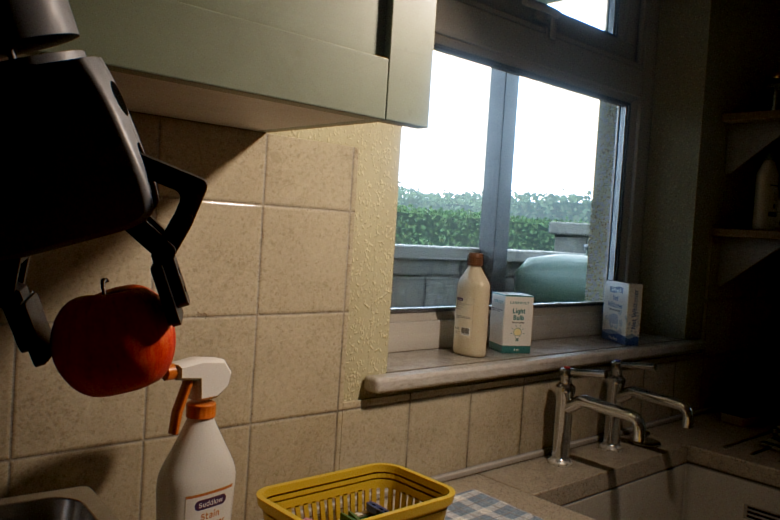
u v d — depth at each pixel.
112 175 0.418
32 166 0.405
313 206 1.057
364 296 1.143
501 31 1.514
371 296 1.152
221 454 0.848
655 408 1.770
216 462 0.839
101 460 0.879
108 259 0.867
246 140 0.977
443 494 1.003
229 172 0.964
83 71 0.405
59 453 0.846
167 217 0.912
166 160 0.906
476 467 1.329
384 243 1.162
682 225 1.870
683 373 1.854
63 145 0.407
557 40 1.641
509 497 1.220
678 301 1.873
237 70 0.613
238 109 0.800
